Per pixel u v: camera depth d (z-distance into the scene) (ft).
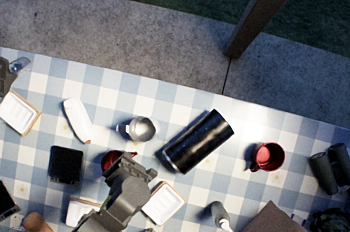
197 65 4.914
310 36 4.804
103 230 1.421
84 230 1.356
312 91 4.952
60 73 2.581
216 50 4.870
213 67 4.915
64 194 2.759
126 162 1.727
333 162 2.556
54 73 2.581
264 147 2.652
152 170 1.830
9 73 1.939
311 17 4.842
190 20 4.796
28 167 2.722
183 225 2.791
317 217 2.608
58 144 2.684
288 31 4.798
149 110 2.625
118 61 4.918
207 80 4.951
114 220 1.439
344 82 4.916
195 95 2.599
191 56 4.891
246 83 4.950
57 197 2.765
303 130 2.634
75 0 4.758
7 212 2.775
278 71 4.909
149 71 4.940
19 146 2.691
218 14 4.774
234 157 2.682
